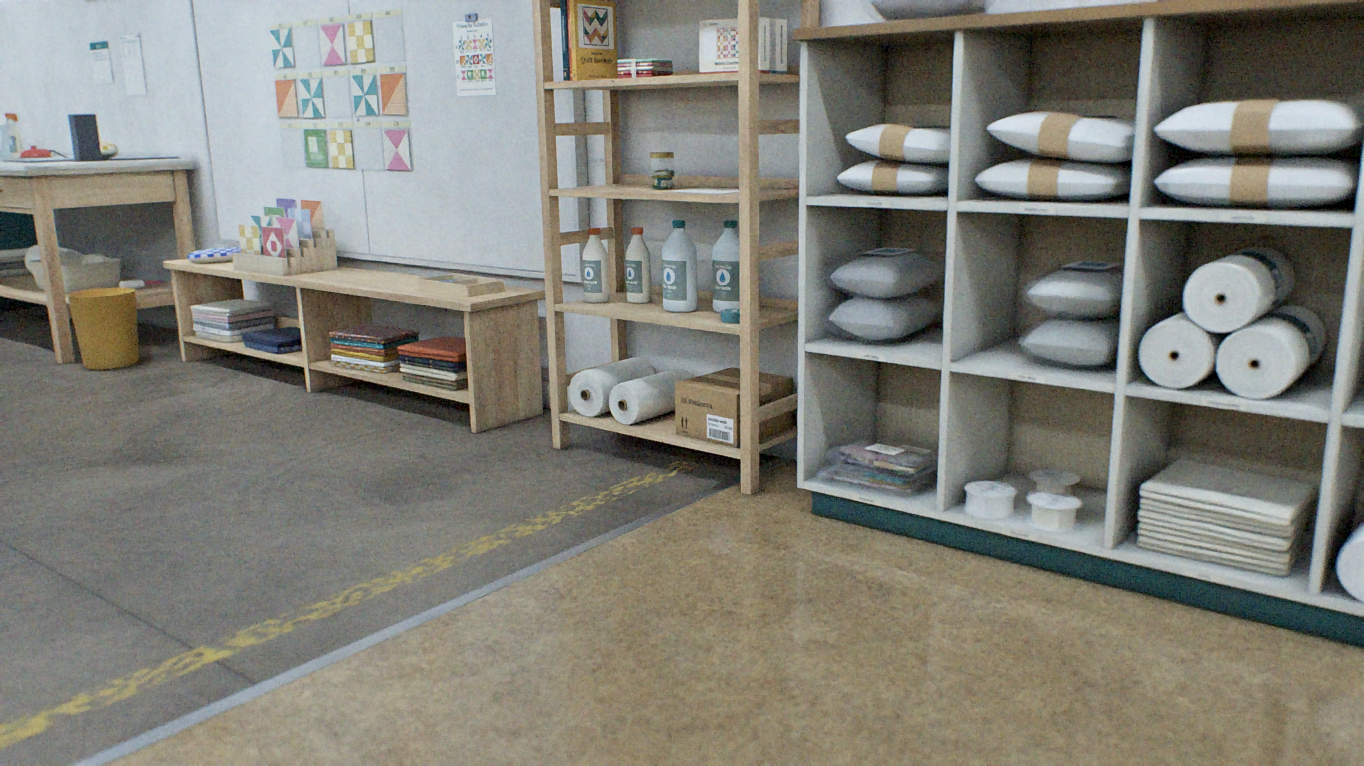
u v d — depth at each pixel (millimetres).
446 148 4102
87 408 4198
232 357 5088
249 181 4999
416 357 3956
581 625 2320
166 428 3899
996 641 2220
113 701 2042
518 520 2940
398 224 4373
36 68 6272
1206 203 2224
